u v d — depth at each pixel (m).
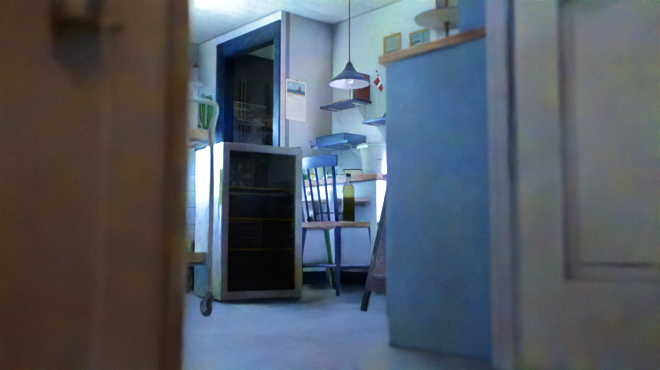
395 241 1.996
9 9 0.831
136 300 0.919
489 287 1.744
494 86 1.673
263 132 6.542
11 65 0.829
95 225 0.887
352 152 5.529
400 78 2.020
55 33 0.868
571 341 1.437
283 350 1.903
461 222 1.822
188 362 1.701
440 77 1.906
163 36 0.972
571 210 1.468
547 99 1.512
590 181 1.432
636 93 1.370
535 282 1.508
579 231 1.445
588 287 1.416
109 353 0.889
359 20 5.560
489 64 1.688
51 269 0.846
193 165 6.245
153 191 0.946
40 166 0.845
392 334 1.984
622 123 1.388
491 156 1.668
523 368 1.517
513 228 1.609
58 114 0.864
